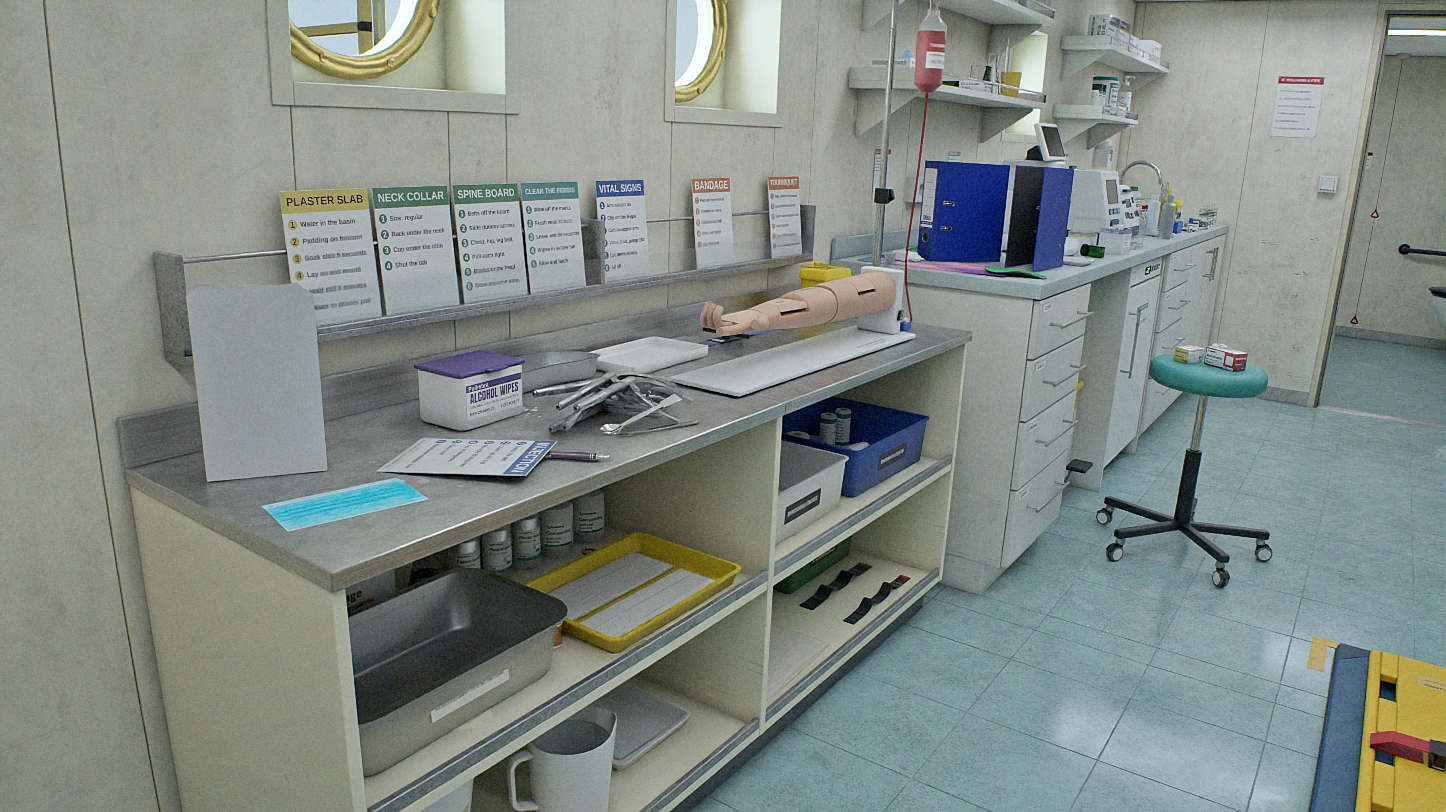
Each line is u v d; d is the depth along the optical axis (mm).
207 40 1254
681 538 1905
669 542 1869
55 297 1162
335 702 1054
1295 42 4631
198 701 1288
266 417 1233
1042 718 2132
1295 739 2064
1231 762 1983
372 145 1493
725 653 1899
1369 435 4444
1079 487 3615
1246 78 4793
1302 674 2333
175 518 1207
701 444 1512
